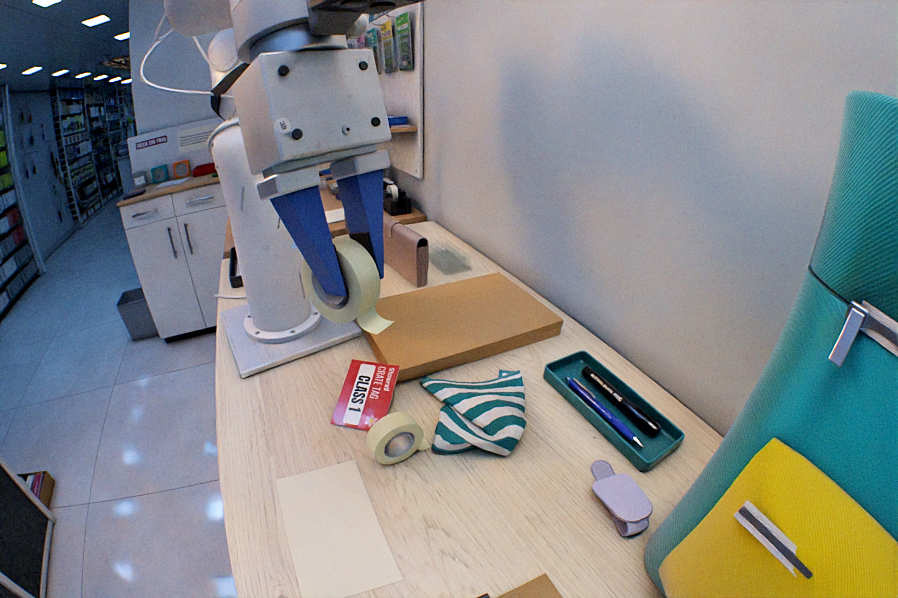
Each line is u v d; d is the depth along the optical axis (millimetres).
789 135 247
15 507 693
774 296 306
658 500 323
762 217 302
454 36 726
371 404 441
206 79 1734
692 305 411
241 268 506
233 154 408
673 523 238
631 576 258
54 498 988
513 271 759
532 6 504
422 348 512
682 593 181
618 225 496
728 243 349
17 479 763
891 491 78
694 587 171
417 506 339
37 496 893
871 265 95
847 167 102
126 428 1416
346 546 298
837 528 97
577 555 285
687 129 357
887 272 87
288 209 209
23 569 577
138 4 1303
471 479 366
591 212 537
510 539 306
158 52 1516
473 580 272
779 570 116
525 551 294
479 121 736
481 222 825
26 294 2551
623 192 473
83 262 3165
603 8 393
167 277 1803
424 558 291
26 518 730
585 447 395
